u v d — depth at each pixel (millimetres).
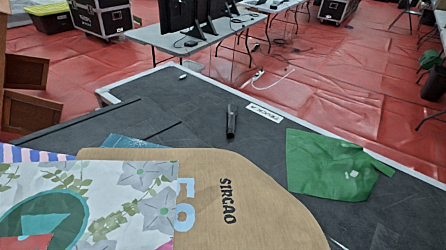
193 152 376
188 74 1251
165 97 1062
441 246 608
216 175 342
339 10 5483
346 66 3908
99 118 430
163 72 1249
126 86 1112
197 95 1094
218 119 962
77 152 359
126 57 3584
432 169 2171
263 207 306
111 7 3626
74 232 264
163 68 1285
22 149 357
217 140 863
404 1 8028
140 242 261
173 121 434
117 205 293
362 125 2633
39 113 1959
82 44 3854
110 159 350
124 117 438
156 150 373
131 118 437
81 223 273
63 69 3155
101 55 3578
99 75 3096
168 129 420
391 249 593
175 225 279
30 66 2515
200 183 329
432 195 735
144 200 301
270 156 818
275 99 2935
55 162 337
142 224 276
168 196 308
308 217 306
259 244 269
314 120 2643
